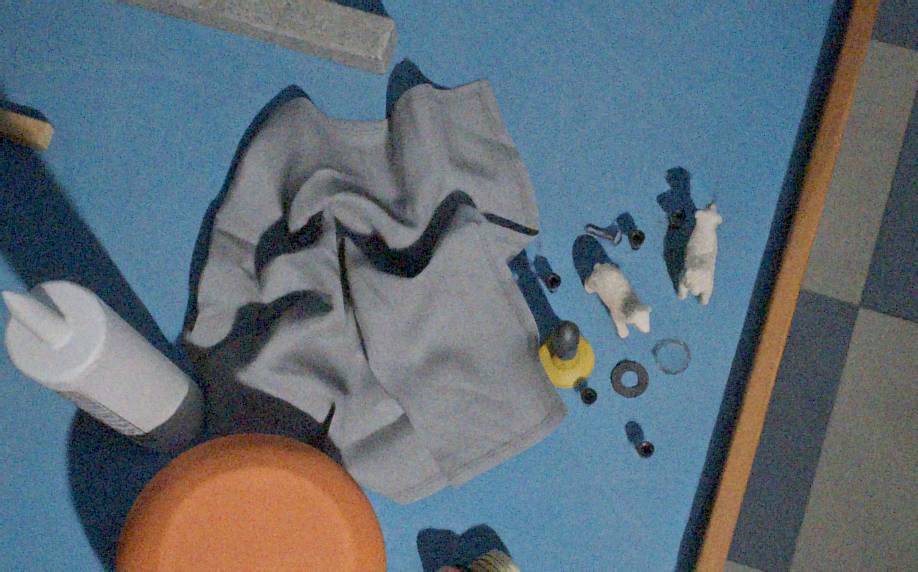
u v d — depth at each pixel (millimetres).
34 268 1005
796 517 1689
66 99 1032
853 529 1683
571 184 999
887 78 1803
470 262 965
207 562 832
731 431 955
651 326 974
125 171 1018
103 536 961
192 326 979
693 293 947
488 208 994
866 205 1768
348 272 959
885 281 1746
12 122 1014
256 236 994
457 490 956
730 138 1000
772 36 1015
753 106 1004
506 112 1013
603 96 1012
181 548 831
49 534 963
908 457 1698
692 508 945
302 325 935
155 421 891
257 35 1021
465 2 1033
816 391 1721
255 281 972
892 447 1702
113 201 1013
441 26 1030
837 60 988
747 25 1018
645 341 971
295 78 1027
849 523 1685
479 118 1011
